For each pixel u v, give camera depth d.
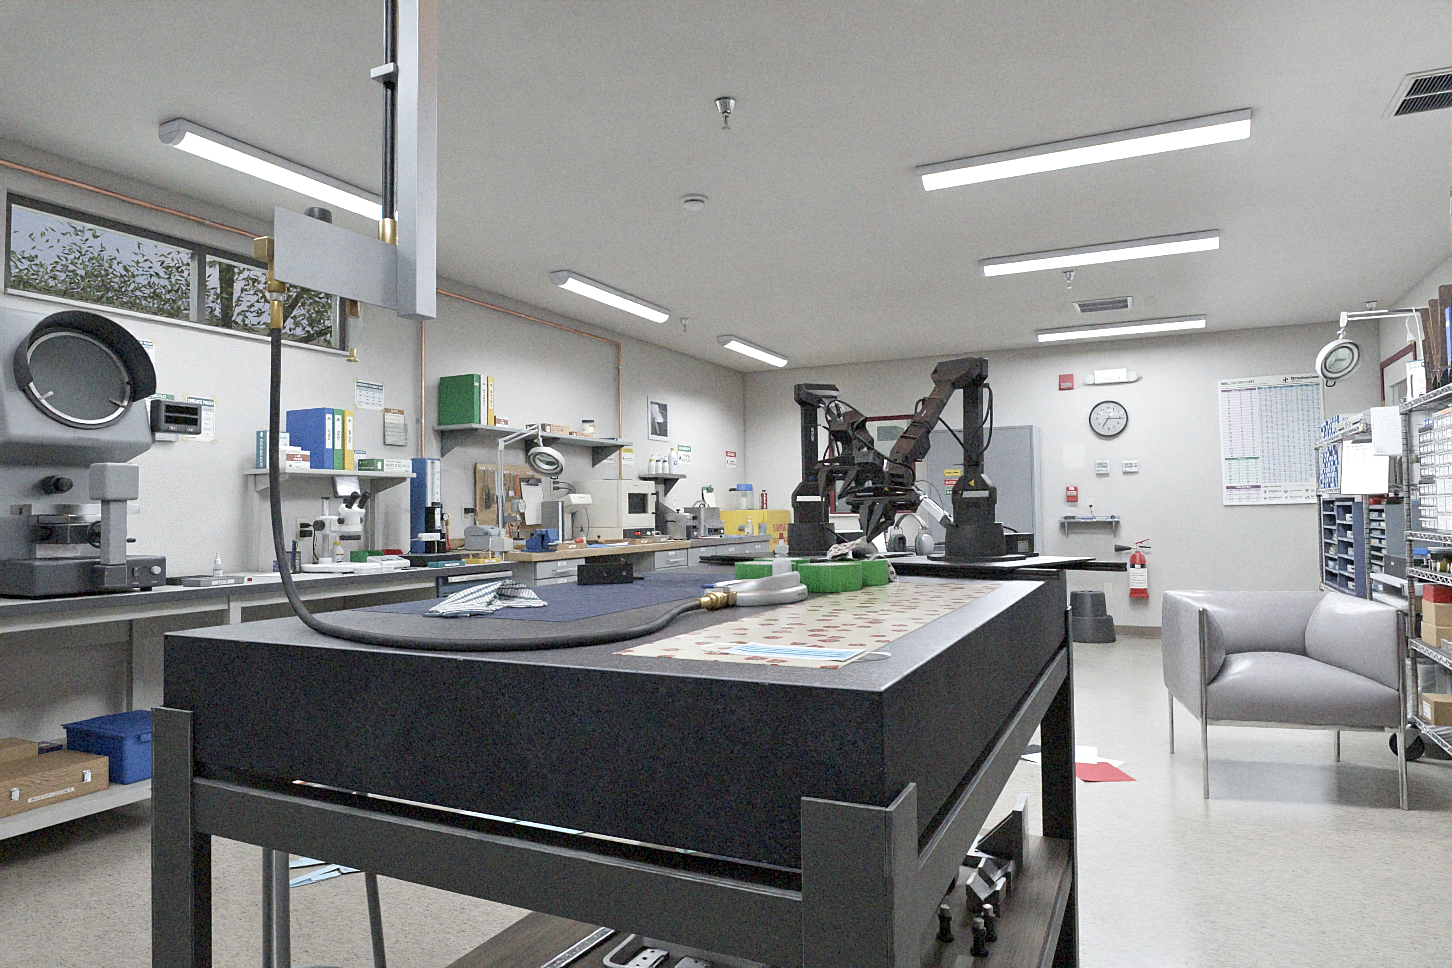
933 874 0.819
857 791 0.704
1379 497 4.892
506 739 0.857
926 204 4.163
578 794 0.819
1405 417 3.792
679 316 6.481
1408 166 3.729
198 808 1.053
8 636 3.167
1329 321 6.916
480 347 5.598
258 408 4.194
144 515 3.701
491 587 1.353
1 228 3.254
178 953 1.054
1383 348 6.677
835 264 5.165
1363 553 4.917
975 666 1.042
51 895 2.586
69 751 3.060
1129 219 4.408
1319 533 5.878
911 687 0.778
